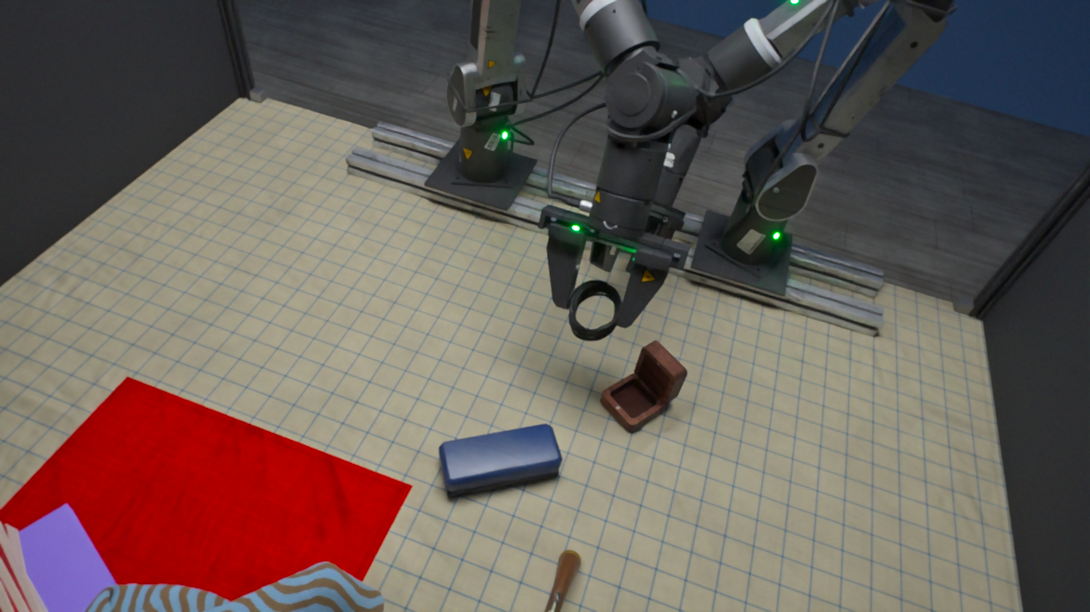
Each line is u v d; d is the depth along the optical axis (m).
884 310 0.959
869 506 0.749
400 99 2.447
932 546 0.725
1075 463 0.680
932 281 2.085
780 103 2.706
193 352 0.793
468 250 0.953
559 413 0.789
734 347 0.884
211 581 0.626
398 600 0.633
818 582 0.686
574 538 0.691
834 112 0.769
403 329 0.848
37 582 0.600
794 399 0.838
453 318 0.868
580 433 0.774
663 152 0.633
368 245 0.940
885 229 2.233
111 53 0.874
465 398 0.790
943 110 2.811
